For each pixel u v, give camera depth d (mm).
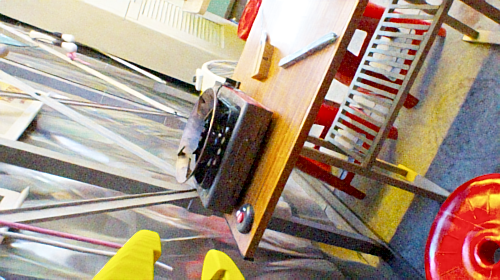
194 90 5608
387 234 1587
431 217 1425
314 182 2160
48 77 1917
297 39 1044
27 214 802
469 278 739
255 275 2443
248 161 1022
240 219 963
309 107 876
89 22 2993
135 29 3050
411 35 1184
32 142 5688
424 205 1468
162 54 3216
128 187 1187
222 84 1217
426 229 1428
